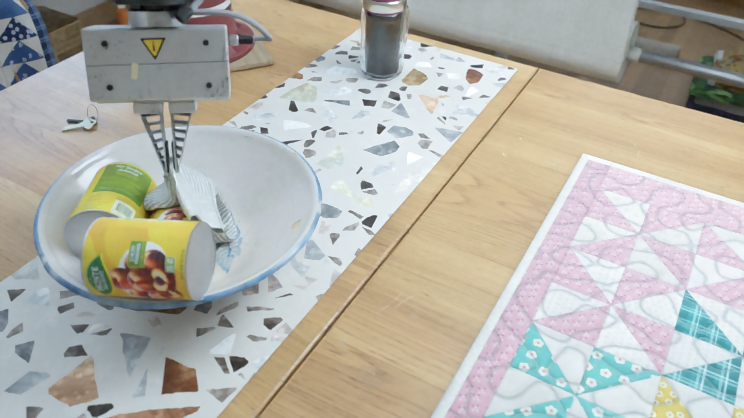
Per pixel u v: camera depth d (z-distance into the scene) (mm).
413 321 740
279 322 732
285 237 745
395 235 850
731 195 932
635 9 2006
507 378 678
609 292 775
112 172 736
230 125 1037
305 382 674
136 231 602
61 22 2416
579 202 904
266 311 744
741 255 830
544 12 2152
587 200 908
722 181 957
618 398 663
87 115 1015
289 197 796
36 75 1147
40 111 1058
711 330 734
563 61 2232
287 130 1030
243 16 637
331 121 1053
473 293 775
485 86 1152
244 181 844
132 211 702
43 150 976
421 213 891
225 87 651
